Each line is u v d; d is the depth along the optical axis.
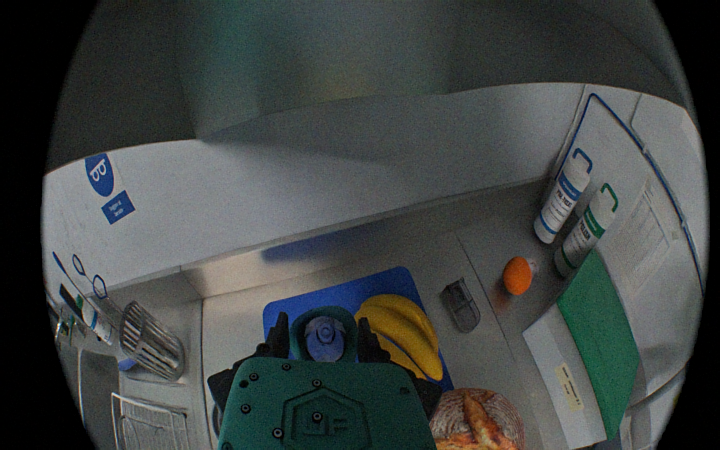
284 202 0.345
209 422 0.249
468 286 0.471
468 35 0.226
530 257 0.525
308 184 0.341
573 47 0.100
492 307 0.443
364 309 0.354
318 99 0.255
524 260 0.429
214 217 0.304
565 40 0.105
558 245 0.557
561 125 0.455
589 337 0.238
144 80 0.087
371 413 0.083
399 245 0.510
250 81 0.204
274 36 0.183
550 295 0.457
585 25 0.076
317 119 0.277
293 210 0.363
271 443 0.058
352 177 0.363
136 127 0.088
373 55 0.239
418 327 0.349
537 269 0.459
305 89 0.240
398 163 0.376
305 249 0.411
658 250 0.185
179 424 0.221
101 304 0.225
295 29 0.187
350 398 0.090
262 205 0.331
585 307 0.273
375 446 0.067
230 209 0.309
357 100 0.279
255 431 0.060
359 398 0.091
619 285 0.342
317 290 0.442
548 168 0.580
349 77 0.249
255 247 0.371
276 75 0.214
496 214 0.592
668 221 0.142
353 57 0.233
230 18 0.145
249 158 0.272
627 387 0.146
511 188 0.532
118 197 0.173
